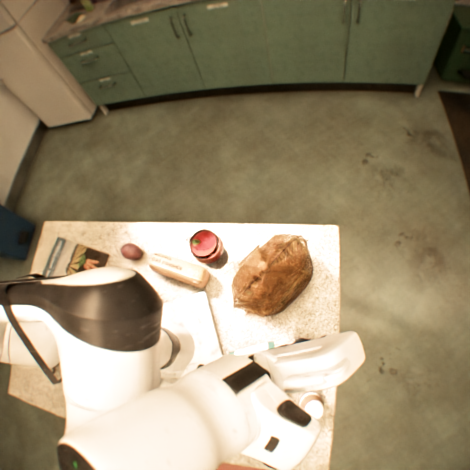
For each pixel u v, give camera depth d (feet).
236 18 4.943
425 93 6.138
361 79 5.926
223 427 0.658
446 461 3.488
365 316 4.745
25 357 1.454
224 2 4.633
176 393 0.685
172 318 2.923
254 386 0.786
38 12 5.371
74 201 7.051
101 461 0.463
